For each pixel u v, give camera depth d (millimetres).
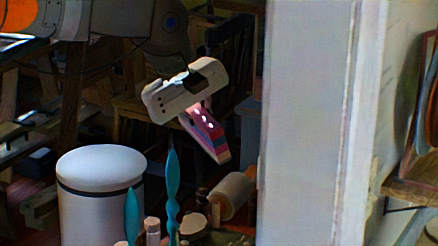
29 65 4873
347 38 1188
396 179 1525
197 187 3581
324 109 1247
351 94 1223
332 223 1314
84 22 1692
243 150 2473
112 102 3590
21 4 1600
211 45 3257
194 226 2109
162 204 3714
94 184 2694
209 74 1893
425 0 1525
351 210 1324
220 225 2199
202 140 1925
